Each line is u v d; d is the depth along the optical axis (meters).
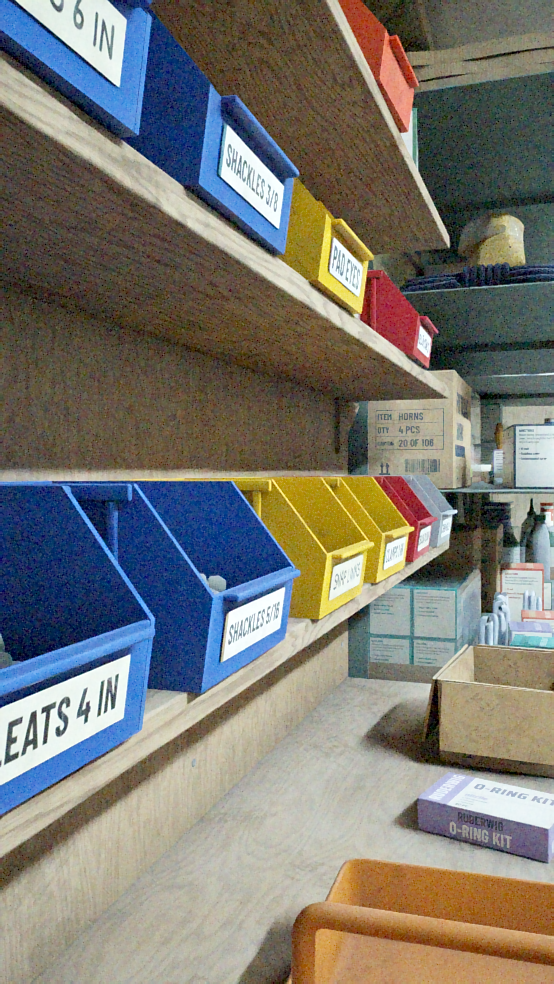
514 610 1.920
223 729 0.817
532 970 0.527
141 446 0.655
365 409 1.324
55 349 0.543
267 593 0.439
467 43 2.281
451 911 0.556
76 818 0.568
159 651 0.372
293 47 0.650
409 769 0.894
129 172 0.318
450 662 0.995
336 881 0.542
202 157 0.362
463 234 1.664
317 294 0.564
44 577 0.325
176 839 0.717
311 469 1.104
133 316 0.578
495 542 2.100
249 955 0.551
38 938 0.527
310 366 0.856
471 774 0.879
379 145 0.845
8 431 0.497
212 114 0.366
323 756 0.936
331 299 0.599
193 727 0.750
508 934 0.367
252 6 0.592
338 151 0.861
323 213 0.543
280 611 0.464
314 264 0.546
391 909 0.568
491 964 0.534
